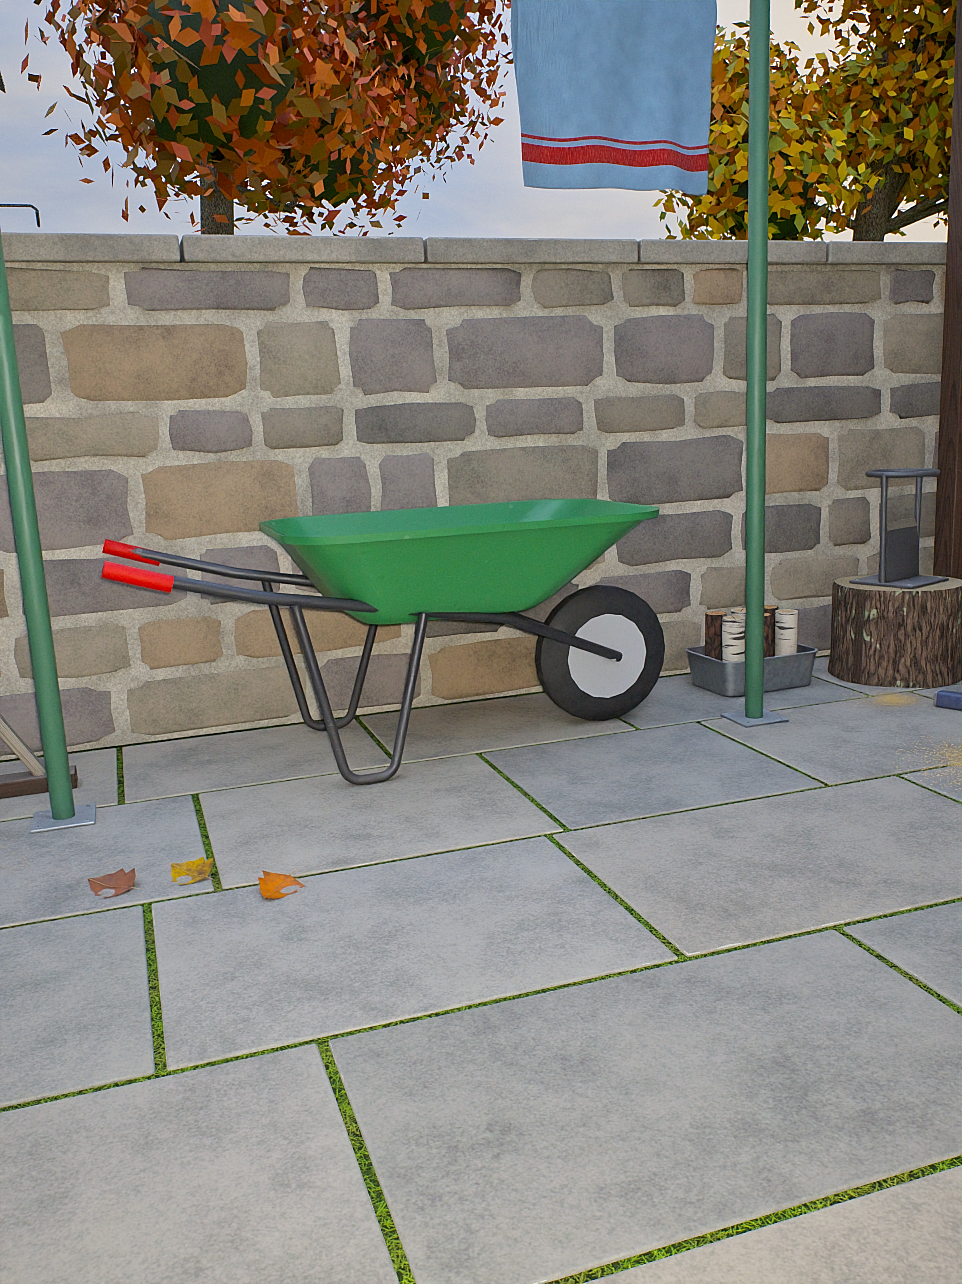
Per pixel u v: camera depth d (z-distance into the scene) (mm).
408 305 2720
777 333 3066
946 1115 1162
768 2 2337
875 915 1628
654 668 2718
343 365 2705
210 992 1485
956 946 1520
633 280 2902
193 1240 1030
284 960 1565
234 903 1762
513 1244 1007
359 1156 1144
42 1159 1156
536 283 2821
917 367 3243
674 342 2975
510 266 2796
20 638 2572
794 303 3075
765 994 1417
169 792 2323
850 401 3186
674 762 2373
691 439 3051
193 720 2733
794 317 3088
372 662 2861
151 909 1763
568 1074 1264
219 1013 1430
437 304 2745
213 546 2683
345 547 2186
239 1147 1161
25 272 2435
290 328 2636
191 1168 1131
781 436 3139
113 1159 1151
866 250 3091
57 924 1714
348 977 1509
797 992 1419
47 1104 1251
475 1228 1029
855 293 3127
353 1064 1302
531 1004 1418
